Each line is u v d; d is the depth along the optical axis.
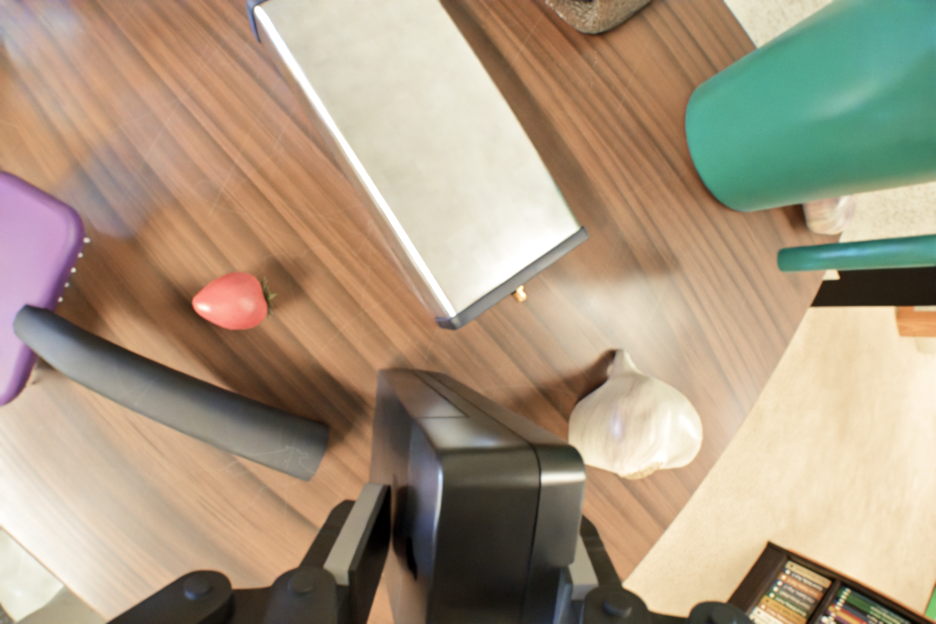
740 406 0.251
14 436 0.138
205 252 0.165
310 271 0.177
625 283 0.223
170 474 0.160
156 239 0.159
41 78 0.139
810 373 1.311
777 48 0.165
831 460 1.387
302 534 0.176
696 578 1.156
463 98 0.167
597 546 0.087
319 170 0.178
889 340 1.559
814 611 0.971
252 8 0.143
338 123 0.153
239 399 0.149
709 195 0.243
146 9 0.153
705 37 0.247
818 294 0.570
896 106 0.115
